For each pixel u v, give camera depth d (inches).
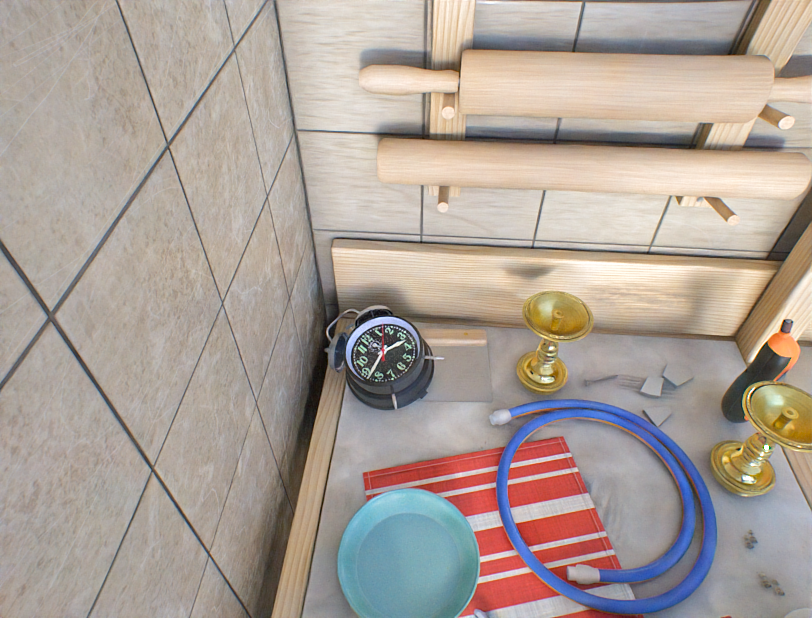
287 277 27.07
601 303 32.10
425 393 29.55
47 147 10.51
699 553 24.48
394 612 22.97
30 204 10.17
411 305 33.52
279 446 27.51
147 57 13.71
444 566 24.15
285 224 26.22
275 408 26.41
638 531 25.44
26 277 10.25
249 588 24.18
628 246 30.43
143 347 14.28
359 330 30.07
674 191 24.57
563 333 27.73
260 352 23.69
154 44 13.99
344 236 31.51
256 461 24.09
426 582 23.72
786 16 21.26
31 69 10.10
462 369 31.19
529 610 23.16
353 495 26.60
